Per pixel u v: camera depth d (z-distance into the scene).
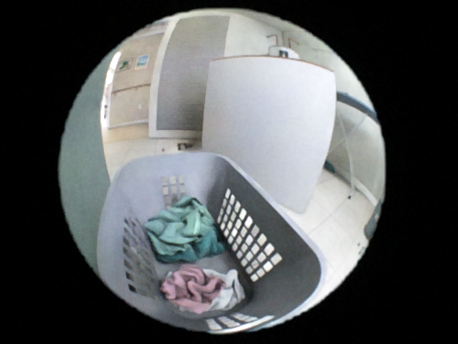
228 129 0.796
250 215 0.358
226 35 0.941
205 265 0.382
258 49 1.390
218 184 0.523
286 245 0.238
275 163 0.673
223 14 0.656
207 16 0.685
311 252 0.178
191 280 0.246
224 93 0.728
